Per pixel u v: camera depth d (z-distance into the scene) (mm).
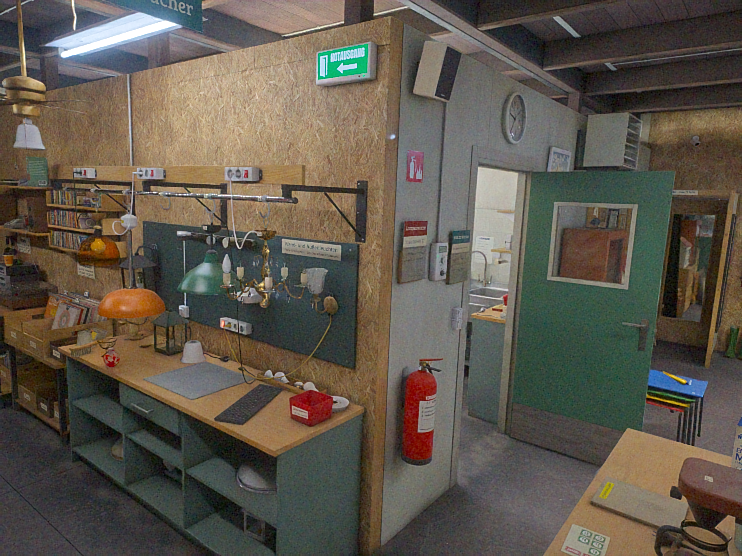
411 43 2363
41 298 4332
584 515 1619
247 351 3066
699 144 6669
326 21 3762
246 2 3454
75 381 3377
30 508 2943
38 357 3708
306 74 2551
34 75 5747
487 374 4253
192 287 2270
